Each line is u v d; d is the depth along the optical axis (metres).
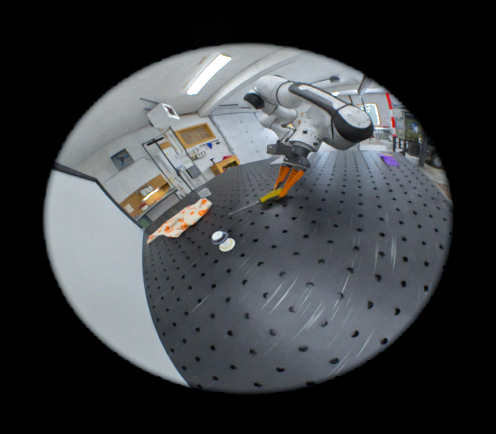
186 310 0.178
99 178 1.322
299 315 0.119
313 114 0.198
